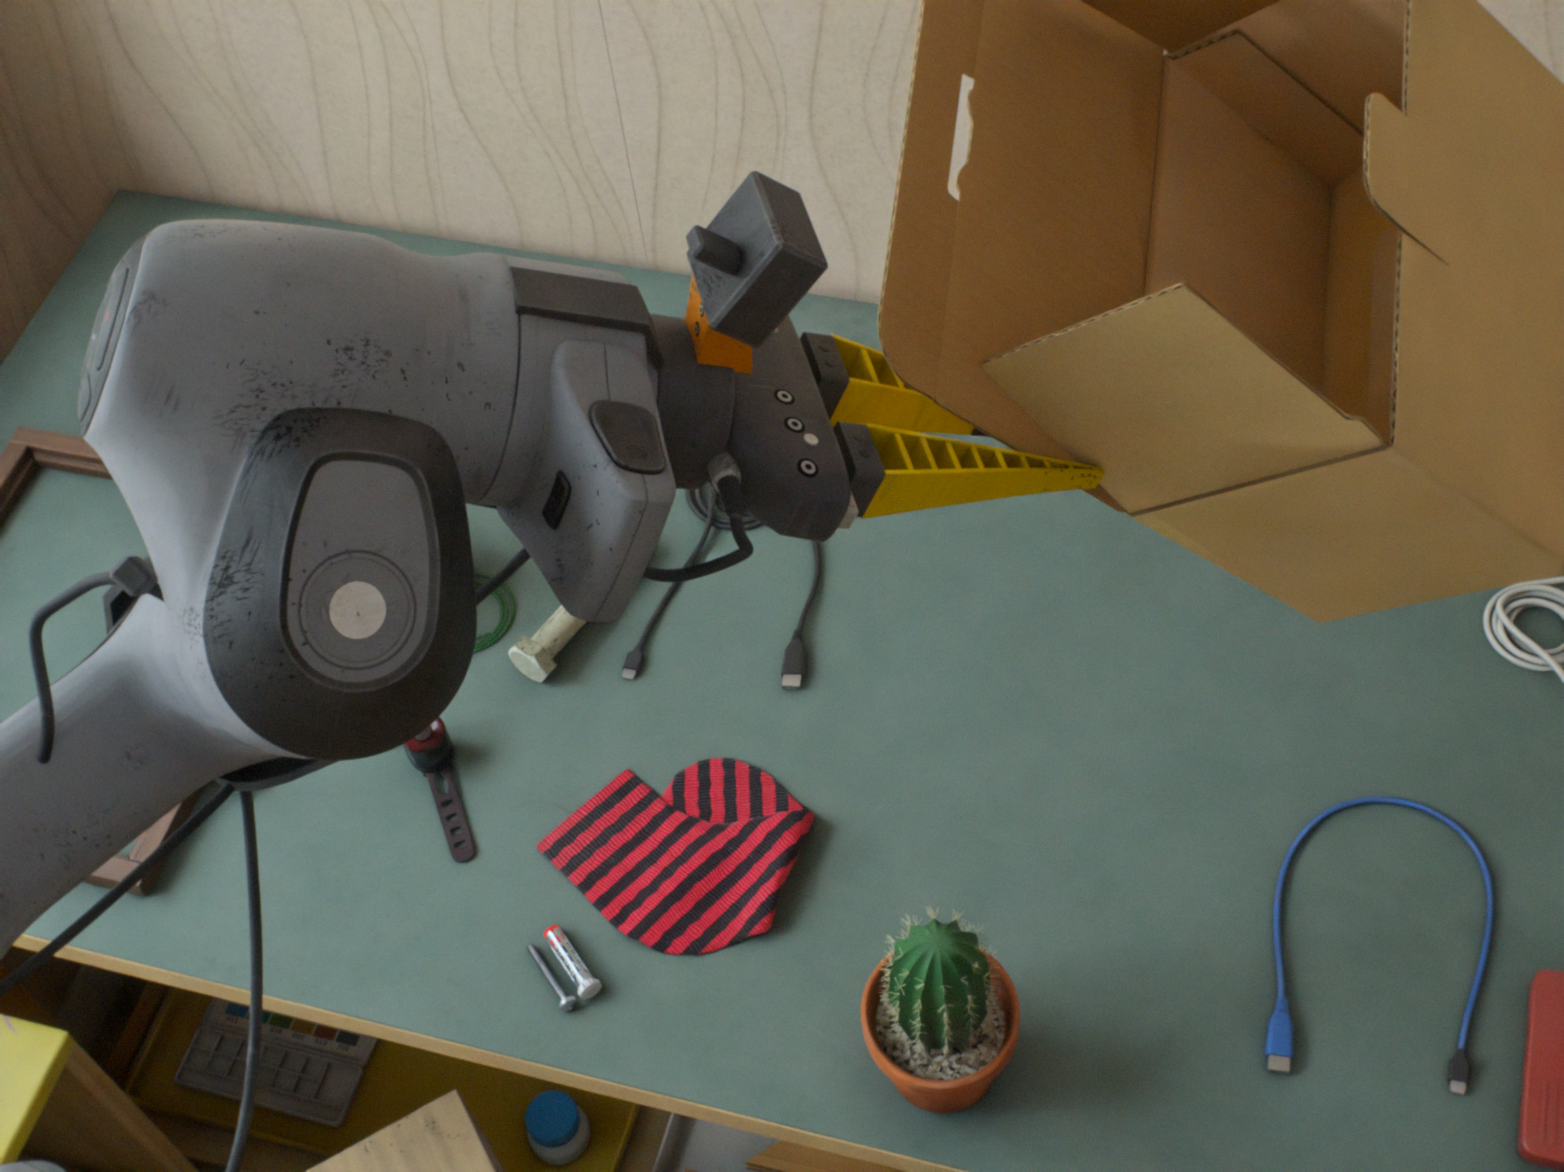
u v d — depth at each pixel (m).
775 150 1.431
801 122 1.402
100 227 1.624
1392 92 0.899
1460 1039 1.125
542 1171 1.702
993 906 1.201
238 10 1.470
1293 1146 1.101
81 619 1.387
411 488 0.619
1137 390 0.732
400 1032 1.191
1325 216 0.963
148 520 0.622
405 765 1.295
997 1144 1.115
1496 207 0.811
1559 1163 1.073
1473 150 0.807
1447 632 1.289
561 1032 1.176
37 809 0.679
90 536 1.431
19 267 1.700
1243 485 0.776
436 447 0.630
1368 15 0.852
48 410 1.508
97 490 1.456
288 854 1.263
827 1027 1.164
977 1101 1.131
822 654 1.319
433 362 0.638
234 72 1.526
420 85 1.480
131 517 1.438
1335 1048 1.132
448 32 1.428
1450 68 0.806
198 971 1.219
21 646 1.378
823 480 0.697
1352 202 0.949
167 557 0.620
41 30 1.549
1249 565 0.848
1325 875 1.196
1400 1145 1.096
